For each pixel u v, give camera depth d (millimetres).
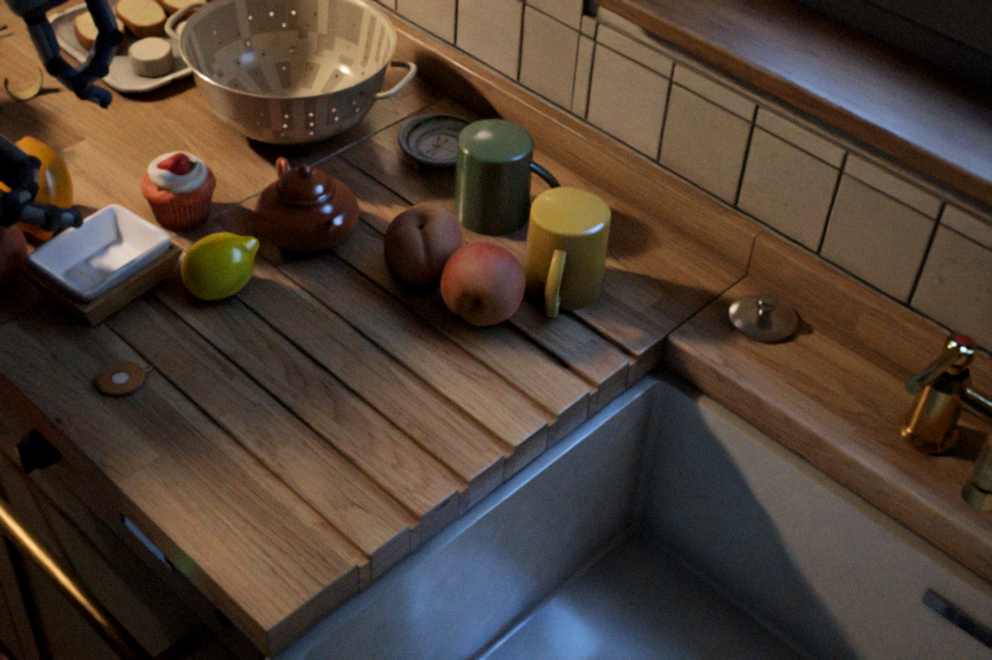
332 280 1344
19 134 1496
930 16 1245
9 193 1204
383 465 1167
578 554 1397
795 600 1334
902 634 1246
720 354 1295
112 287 1266
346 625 1100
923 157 1164
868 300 1290
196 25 1495
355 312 1310
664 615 1382
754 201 1362
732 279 1379
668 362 1326
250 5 1550
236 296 1319
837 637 1314
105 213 1328
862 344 1317
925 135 1176
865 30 1308
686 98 1362
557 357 1284
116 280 1264
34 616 1744
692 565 1427
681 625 1374
